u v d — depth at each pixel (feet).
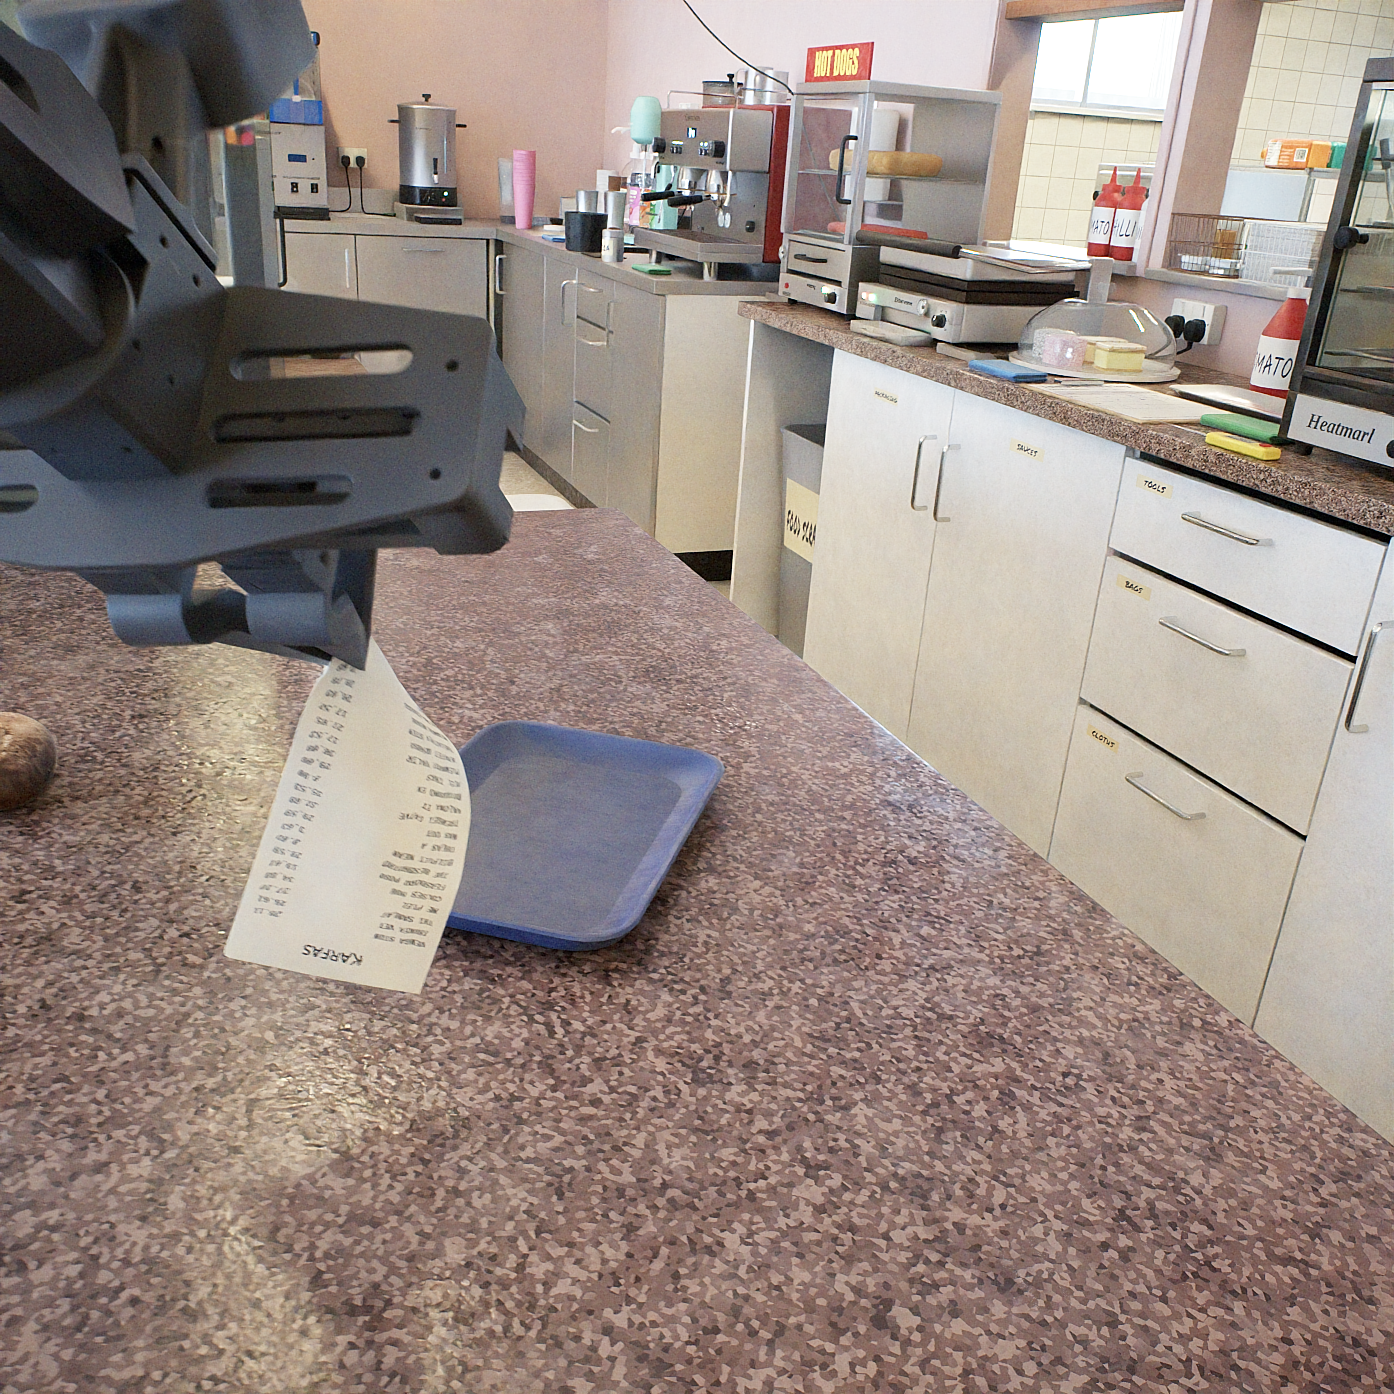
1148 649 6.555
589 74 18.740
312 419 0.914
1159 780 6.567
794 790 1.993
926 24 11.180
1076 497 6.969
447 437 0.828
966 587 8.023
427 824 1.269
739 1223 1.182
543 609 2.689
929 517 8.343
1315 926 5.722
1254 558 5.855
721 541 13.164
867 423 8.970
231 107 0.878
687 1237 1.163
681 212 16.662
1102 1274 1.152
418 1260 1.121
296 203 16.599
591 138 19.092
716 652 2.519
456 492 0.813
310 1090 1.310
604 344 13.579
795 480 10.784
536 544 3.115
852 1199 1.217
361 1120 1.275
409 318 0.868
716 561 13.232
